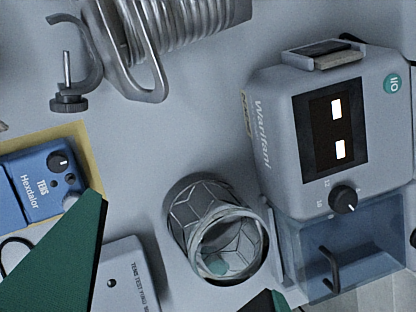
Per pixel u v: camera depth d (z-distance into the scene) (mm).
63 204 447
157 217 525
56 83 451
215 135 519
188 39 398
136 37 364
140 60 390
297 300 625
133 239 504
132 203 511
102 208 98
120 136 486
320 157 454
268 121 452
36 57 439
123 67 341
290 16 507
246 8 397
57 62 446
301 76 442
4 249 481
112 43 335
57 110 407
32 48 436
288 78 443
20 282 70
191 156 517
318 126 443
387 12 544
